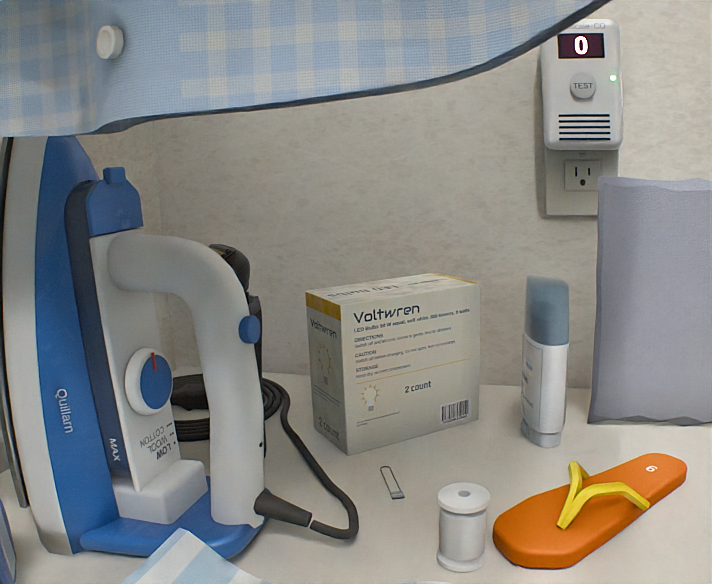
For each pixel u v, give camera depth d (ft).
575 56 1.610
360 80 0.583
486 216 1.935
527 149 1.852
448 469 1.450
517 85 1.819
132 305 1.171
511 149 1.867
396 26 0.575
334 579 1.061
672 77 1.667
